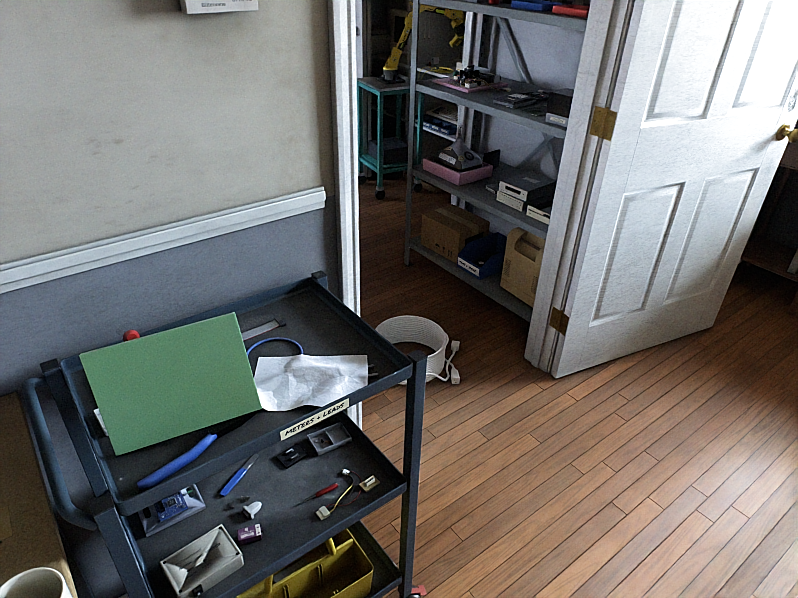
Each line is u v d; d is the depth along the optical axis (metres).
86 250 0.987
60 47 0.844
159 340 0.862
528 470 1.913
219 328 0.889
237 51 1.002
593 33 1.701
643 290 2.246
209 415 0.909
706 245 2.274
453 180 2.597
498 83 2.519
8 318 0.971
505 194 2.405
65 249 0.971
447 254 2.814
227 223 1.126
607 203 1.893
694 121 1.871
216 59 0.987
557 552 1.662
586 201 1.920
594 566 1.628
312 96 1.130
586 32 1.718
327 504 1.197
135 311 1.108
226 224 1.126
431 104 3.990
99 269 1.028
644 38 1.607
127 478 0.840
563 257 2.071
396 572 1.443
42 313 1.002
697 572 1.621
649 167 1.891
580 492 1.843
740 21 1.732
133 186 0.999
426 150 4.159
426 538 1.690
